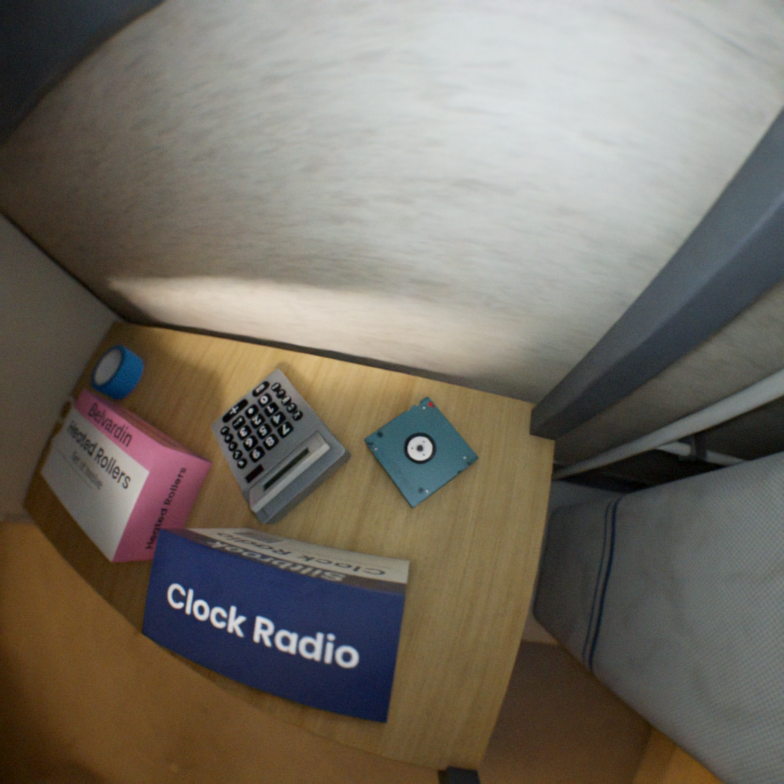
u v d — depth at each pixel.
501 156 0.137
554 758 0.412
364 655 0.152
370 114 0.130
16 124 0.071
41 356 0.364
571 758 0.404
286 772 0.426
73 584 0.622
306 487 0.314
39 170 0.158
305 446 0.325
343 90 0.117
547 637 0.531
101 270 0.358
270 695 0.241
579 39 0.067
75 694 0.450
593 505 0.478
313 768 0.435
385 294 0.293
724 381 0.226
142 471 0.261
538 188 0.148
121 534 0.232
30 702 0.389
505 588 0.286
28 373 0.343
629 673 0.225
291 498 0.307
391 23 0.080
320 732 0.222
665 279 0.130
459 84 0.104
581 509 0.516
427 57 0.094
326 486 0.346
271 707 0.234
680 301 0.117
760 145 0.051
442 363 0.394
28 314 0.319
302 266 0.280
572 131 0.109
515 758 0.427
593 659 0.301
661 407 0.317
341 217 0.212
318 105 0.127
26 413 0.348
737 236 0.075
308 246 0.251
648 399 0.313
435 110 0.121
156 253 0.297
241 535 0.265
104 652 0.535
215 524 0.330
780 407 0.212
